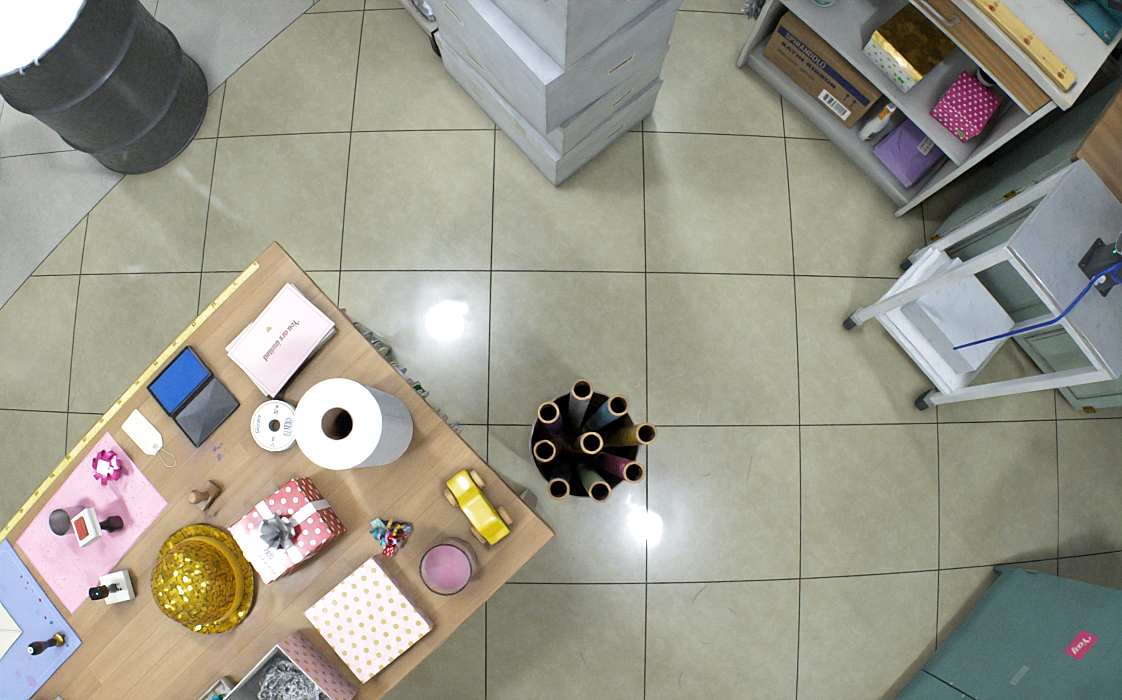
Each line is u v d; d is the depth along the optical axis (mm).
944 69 1839
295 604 1167
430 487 1198
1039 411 2126
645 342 2145
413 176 2211
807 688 2004
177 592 1056
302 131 2231
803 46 1997
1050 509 2081
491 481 1201
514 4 1474
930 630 2028
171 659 1148
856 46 1843
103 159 2089
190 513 1186
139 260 2168
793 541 2067
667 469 2094
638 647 2021
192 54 2272
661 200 2207
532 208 2200
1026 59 1328
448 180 2210
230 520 1186
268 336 1208
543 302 2159
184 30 2286
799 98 2168
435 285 2164
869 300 2170
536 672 2008
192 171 2211
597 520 2072
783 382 2132
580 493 1786
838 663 2015
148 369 1220
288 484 1117
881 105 2165
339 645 1127
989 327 1836
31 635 1143
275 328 1210
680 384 2129
